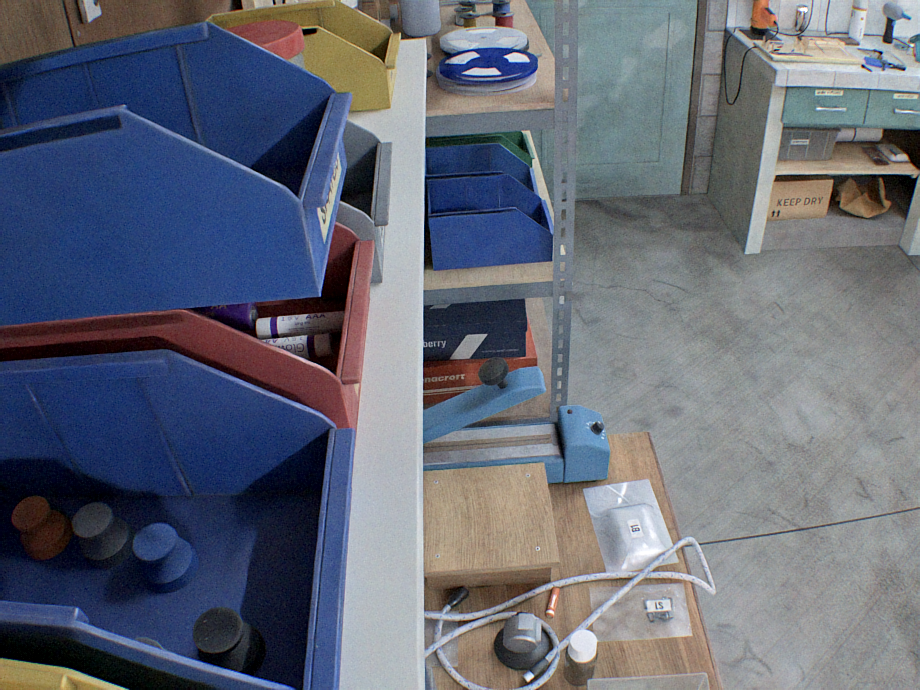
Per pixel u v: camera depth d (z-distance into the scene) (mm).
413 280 377
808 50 2520
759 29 2696
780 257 2900
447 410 988
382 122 548
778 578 1749
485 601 903
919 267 2806
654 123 3103
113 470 257
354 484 273
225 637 203
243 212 219
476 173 1474
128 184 209
